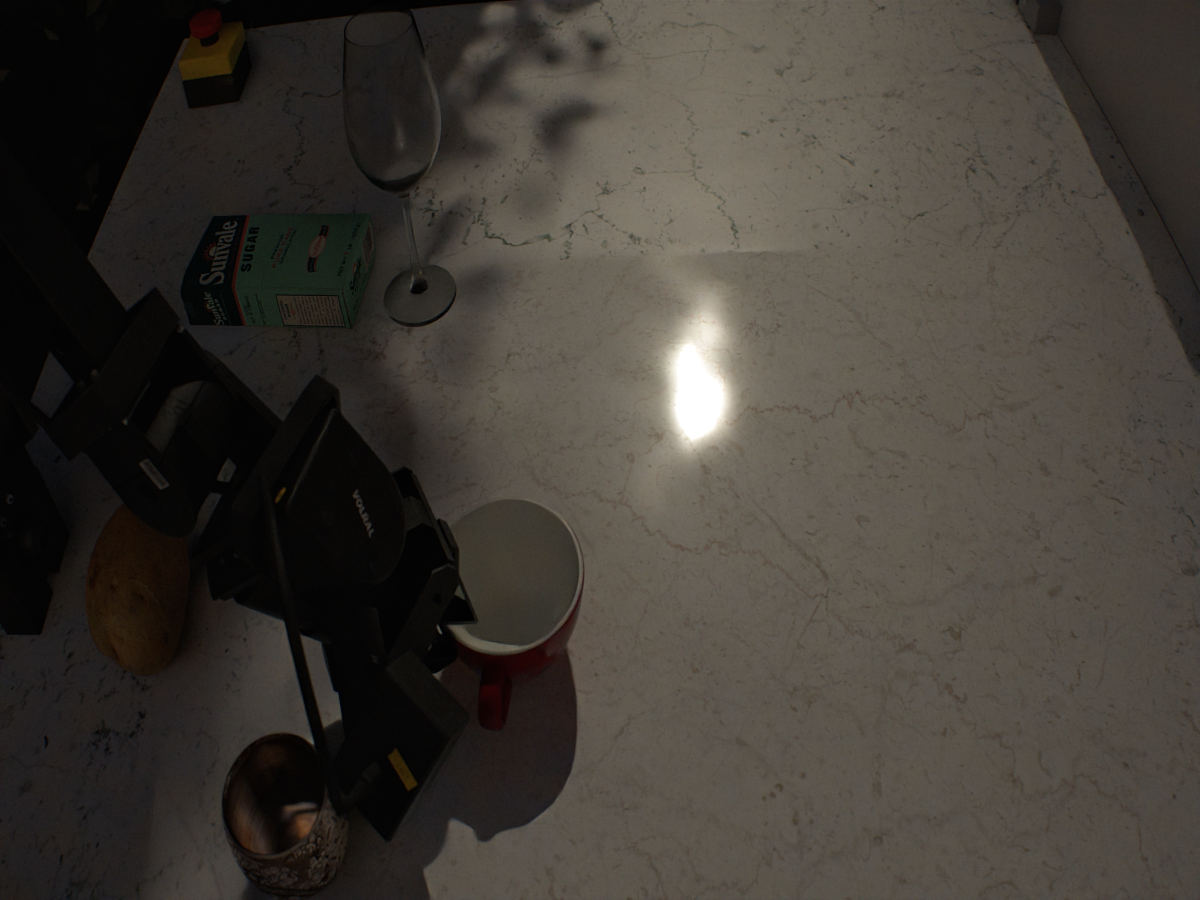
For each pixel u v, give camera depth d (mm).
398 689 498
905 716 664
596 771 648
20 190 450
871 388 836
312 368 862
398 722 500
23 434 653
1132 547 737
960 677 679
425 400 836
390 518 529
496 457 800
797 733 660
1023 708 663
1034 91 1107
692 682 684
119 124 2002
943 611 711
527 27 1185
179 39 1897
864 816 625
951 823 619
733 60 1134
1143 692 665
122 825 621
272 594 542
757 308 893
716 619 712
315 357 869
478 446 807
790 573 733
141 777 642
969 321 882
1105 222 968
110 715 668
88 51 1886
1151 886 584
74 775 640
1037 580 723
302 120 1087
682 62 1132
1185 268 929
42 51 1870
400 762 501
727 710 671
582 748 657
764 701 674
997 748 647
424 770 498
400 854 615
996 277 916
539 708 674
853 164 1017
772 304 895
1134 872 590
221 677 688
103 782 638
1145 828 607
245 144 1065
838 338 870
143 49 1901
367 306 904
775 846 616
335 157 1042
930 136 1048
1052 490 771
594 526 760
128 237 980
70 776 640
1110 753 640
